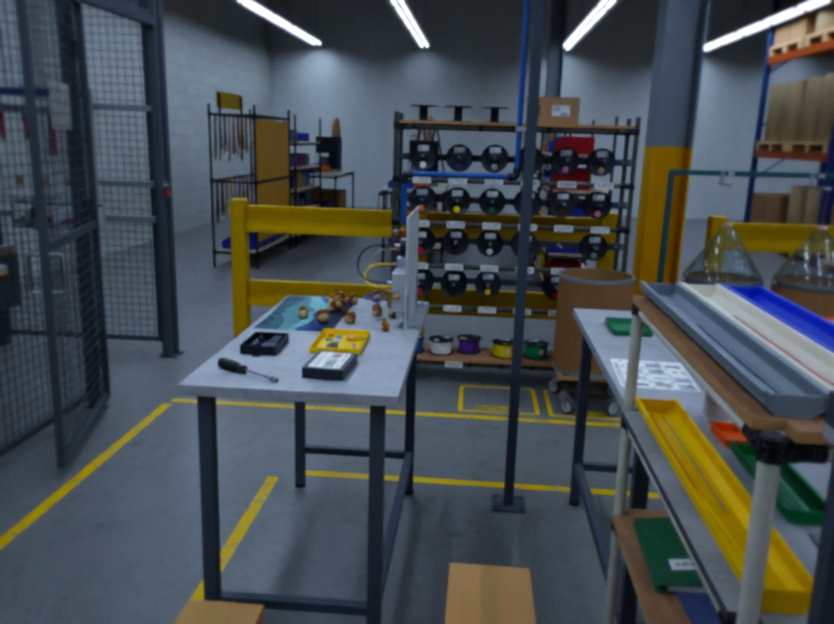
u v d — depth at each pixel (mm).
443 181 4519
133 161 9849
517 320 3034
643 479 2033
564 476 3525
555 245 4806
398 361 2312
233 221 5171
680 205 4985
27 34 2926
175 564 2725
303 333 2603
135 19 4459
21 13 2904
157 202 4933
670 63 4818
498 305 5191
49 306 3166
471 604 1790
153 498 3203
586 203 4629
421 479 3446
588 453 3793
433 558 2807
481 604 1791
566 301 4249
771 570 1177
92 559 2745
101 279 4049
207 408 2089
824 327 1422
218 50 12788
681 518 1336
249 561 2754
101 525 2978
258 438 3854
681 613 1534
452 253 4761
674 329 1474
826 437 880
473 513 3151
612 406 4301
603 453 3800
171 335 5159
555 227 4520
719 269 4981
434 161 4547
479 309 4671
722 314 1468
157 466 3505
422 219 5063
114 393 4449
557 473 3554
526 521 3099
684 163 4942
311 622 2424
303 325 2708
